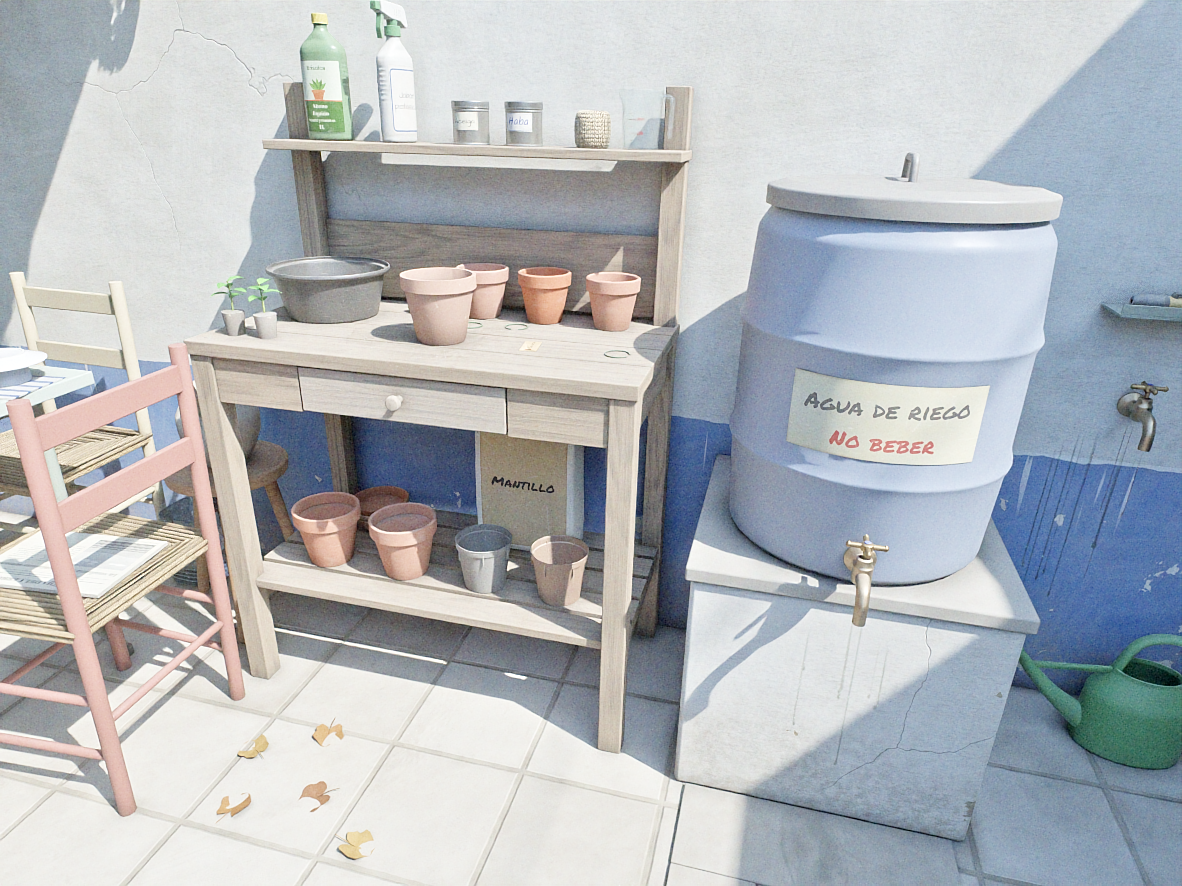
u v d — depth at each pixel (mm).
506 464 1832
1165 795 1604
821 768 1500
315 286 1632
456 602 1710
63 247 2147
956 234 1110
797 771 1517
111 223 2076
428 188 1813
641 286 1740
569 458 1787
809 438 1278
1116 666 1664
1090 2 1370
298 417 2164
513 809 1539
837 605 1357
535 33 1624
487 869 1415
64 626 1345
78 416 1272
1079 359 1596
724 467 1804
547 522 1868
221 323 2109
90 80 1930
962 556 1355
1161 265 1495
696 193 1664
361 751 1672
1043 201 1125
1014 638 1294
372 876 1397
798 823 1510
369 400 1496
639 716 1787
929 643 1338
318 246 1870
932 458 1226
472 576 1723
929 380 1175
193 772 1609
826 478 1276
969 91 1467
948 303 1132
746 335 1386
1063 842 1493
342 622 2097
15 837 1457
